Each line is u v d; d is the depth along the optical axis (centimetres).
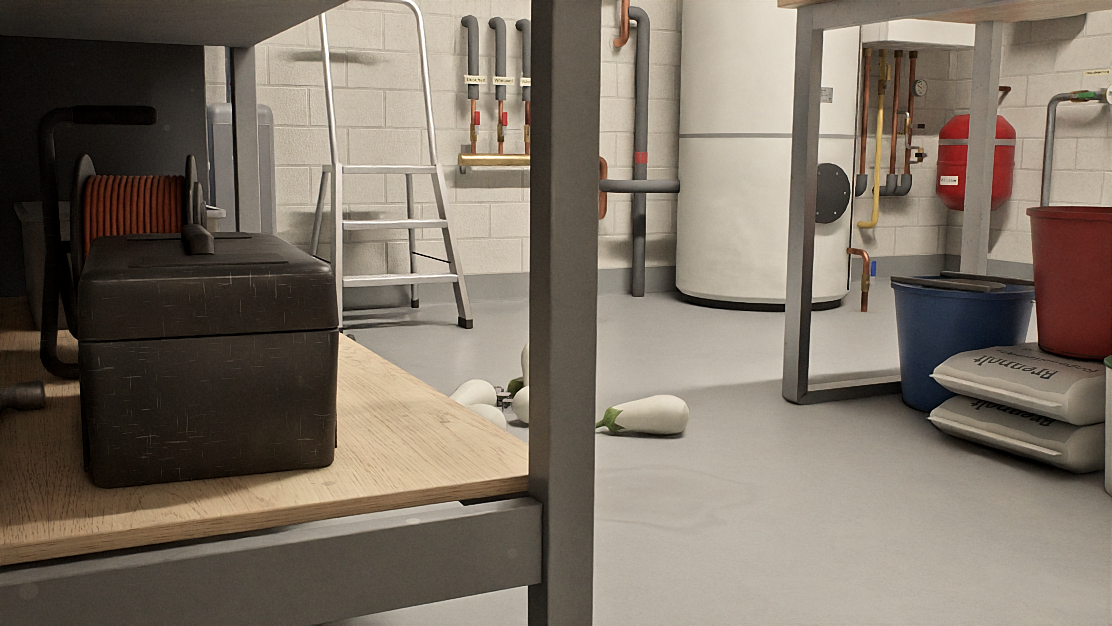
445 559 85.8
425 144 358.7
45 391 121.7
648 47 381.4
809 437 198.9
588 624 91.4
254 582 79.1
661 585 129.9
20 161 210.4
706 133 358.9
